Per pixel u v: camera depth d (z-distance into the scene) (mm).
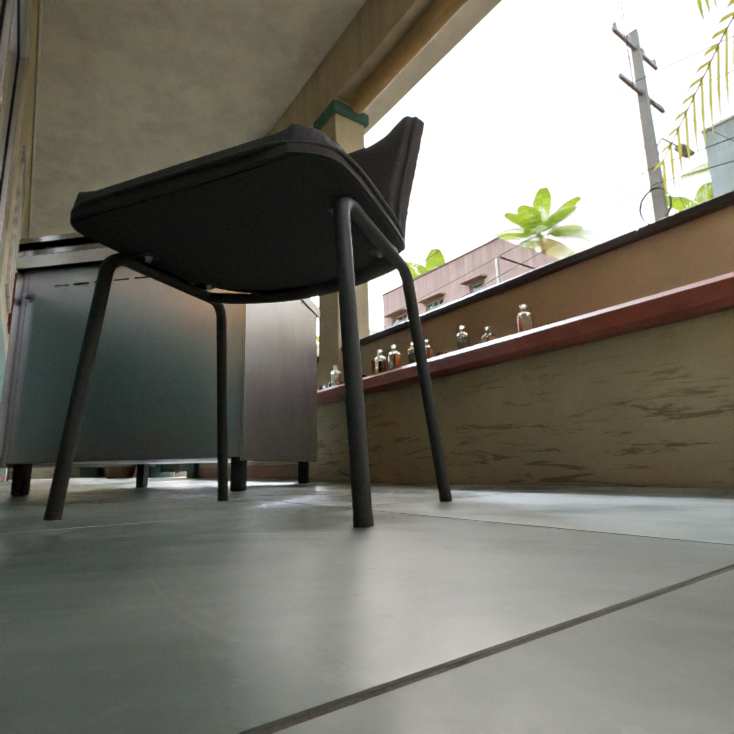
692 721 122
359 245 832
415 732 120
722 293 1036
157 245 817
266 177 634
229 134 4425
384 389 2035
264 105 4084
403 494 1138
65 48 3491
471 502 845
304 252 839
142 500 1174
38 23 2950
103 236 789
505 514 630
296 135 598
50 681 155
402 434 1943
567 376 1371
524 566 309
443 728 121
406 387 1950
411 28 2868
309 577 294
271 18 3299
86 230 767
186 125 4296
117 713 133
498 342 1522
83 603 248
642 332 1214
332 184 662
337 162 619
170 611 230
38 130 4312
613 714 126
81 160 4738
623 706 130
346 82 3316
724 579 263
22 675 160
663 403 1159
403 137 1015
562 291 1844
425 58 3655
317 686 146
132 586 283
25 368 1724
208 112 4147
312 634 192
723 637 178
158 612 228
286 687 146
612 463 1245
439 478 879
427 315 2421
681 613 207
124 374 1649
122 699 141
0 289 2434
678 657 161
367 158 1128
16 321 1757
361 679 150
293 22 3333
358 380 575
